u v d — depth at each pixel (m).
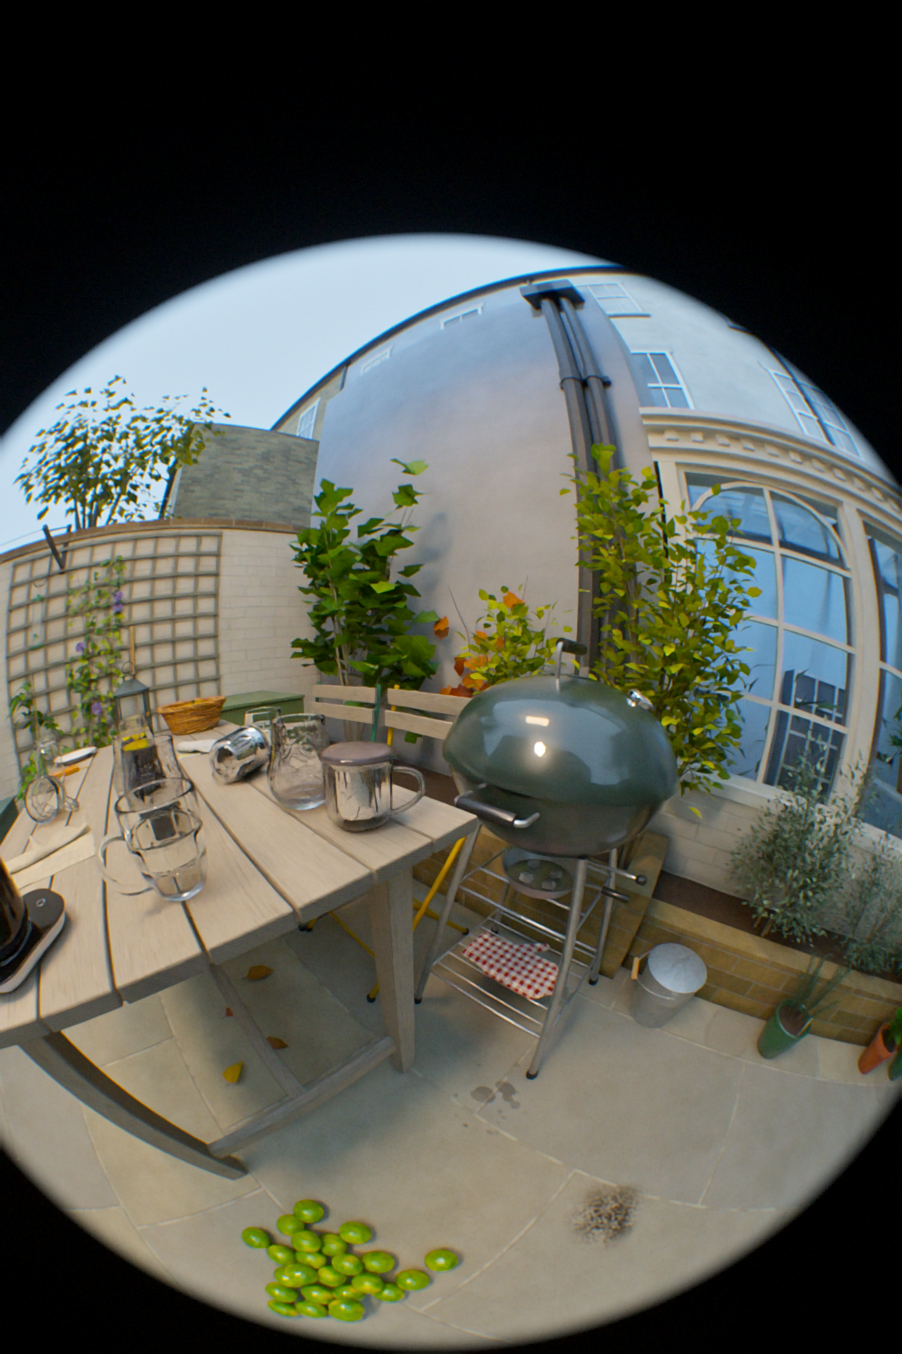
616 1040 0.750
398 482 1.520
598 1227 0.230
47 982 0.122
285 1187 0.350
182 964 0.198
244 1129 0.378
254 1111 0.529
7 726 0.857
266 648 2.119
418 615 1.599
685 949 0.797
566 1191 0.354
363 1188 0.389
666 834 1.179
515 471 1.100
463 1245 0.248
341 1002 0.914
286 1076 0.525
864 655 0.419
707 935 0.794
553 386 0.746
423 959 1.104
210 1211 0.210
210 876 0.300
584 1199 0.320
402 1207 0.349
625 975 0.984
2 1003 0.072
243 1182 0.328
